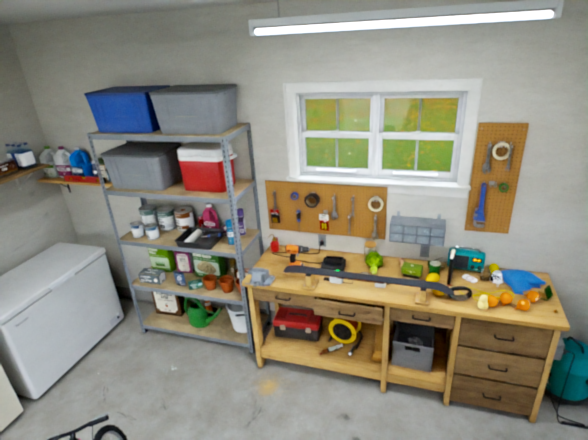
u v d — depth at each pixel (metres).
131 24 3.199
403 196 3.133
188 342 3.917
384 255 3.402
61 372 3.556
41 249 4.048
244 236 3.555
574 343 2.994
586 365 2.878
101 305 3.938
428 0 2.539
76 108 3.708
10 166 3.445
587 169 2.675
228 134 2.937
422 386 3.119
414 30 2.632
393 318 2.917
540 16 1.475
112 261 4.444
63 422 3.178
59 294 3.468
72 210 4.291
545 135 2.664
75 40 3.410
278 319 3.540
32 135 3.855
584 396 2.982
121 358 3.774
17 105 3.692
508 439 2.843
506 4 1.488
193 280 3.721
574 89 2.509
